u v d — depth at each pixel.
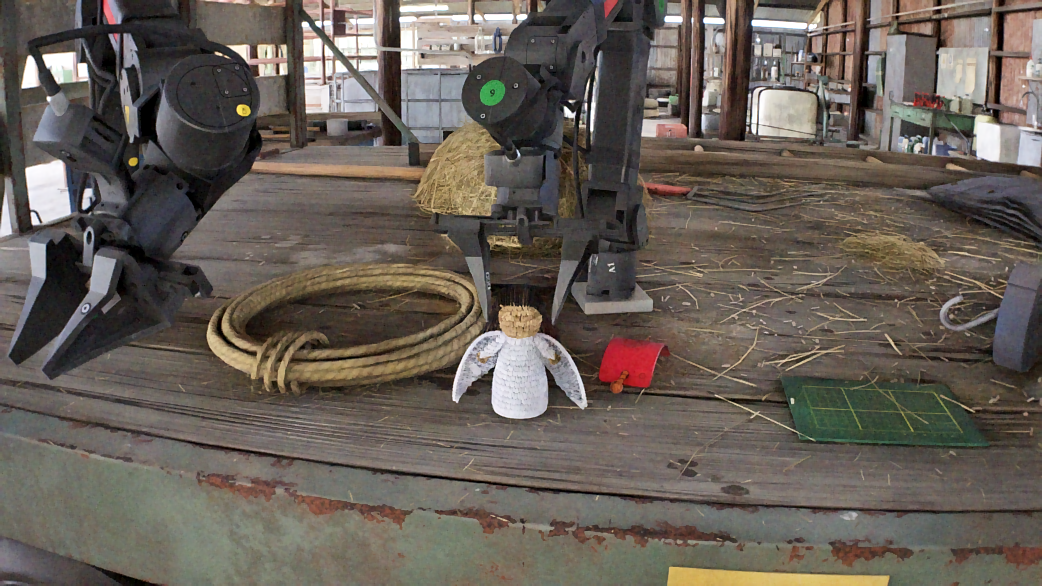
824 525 0.505
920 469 0.571
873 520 0.507
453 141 1.419
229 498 0.563
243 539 0.573
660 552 0.505
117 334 0.426
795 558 0.489
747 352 0.814
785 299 1.004
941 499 0.526
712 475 0.578
